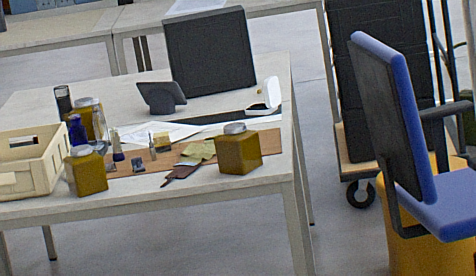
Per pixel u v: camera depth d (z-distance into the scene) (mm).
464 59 7364
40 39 6303
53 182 3837
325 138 6374
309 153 6183
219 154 3687
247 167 3654
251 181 3617
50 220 3706
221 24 4584
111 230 5613
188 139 4118
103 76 8673
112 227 5650
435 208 3836
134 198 3662
